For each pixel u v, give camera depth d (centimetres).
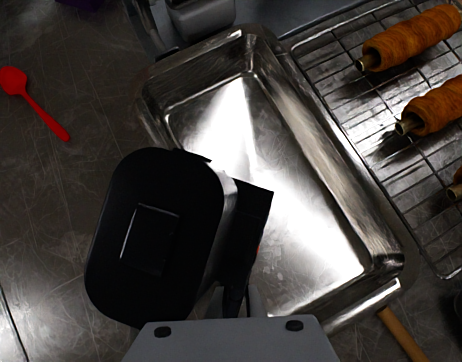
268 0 47.6
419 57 45.7
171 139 42.6
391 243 33.9
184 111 44.0
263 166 41.7
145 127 36.9
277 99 43.0
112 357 36.8
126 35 47.9
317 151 39.4
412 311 37.2
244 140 42.7
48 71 46.8
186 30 43.3
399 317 37.1
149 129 36.8
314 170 41.3
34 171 42.9
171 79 40.2
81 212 41.3
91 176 42.4
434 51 45.9
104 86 45.8
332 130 36.1
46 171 42.8
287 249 39.0
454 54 43.7
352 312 31.3
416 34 39.1
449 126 42.9
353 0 47.3
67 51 47.5
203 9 41.8
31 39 48.5
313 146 39.8
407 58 40.3
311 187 40.8
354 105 44.0
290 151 42.1
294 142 42.4
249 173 41.5
